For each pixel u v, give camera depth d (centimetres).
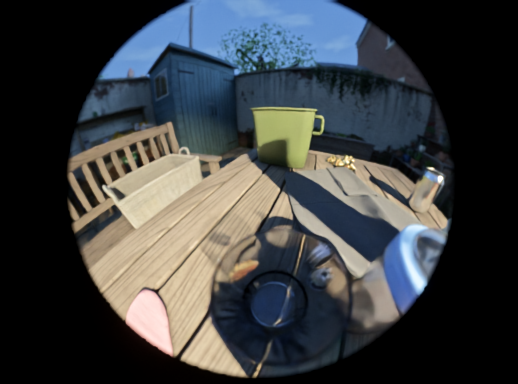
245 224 21.6
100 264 9.9
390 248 5.5
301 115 31.0
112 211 107.5
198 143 212.9
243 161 47.4
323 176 35.5
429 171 15.4
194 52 128.5
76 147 70.8
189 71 145.9
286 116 32.8
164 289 10.7
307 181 33.3
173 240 17.6
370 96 161.6
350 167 40.6
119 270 10.6
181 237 18.3
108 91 90.2
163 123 176.6
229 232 20.0
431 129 106.5
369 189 26.9
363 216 20.4
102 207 43.6
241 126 310.4
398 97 133.7
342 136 179.9
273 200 27.6
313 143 191.1
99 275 8.5
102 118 94.8
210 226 21.0
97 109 85.4
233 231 20.2
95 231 77.2
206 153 237.7
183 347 5.9
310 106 223.8
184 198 27.8
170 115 160.1
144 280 10.8
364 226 18.6
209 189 31.3
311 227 19.6
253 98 261.5
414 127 139.4
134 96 132.1
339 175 35.2
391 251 5.1
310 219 21.4
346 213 22.0
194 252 16.3
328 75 173.6
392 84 128.7
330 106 207.1
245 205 26.0
